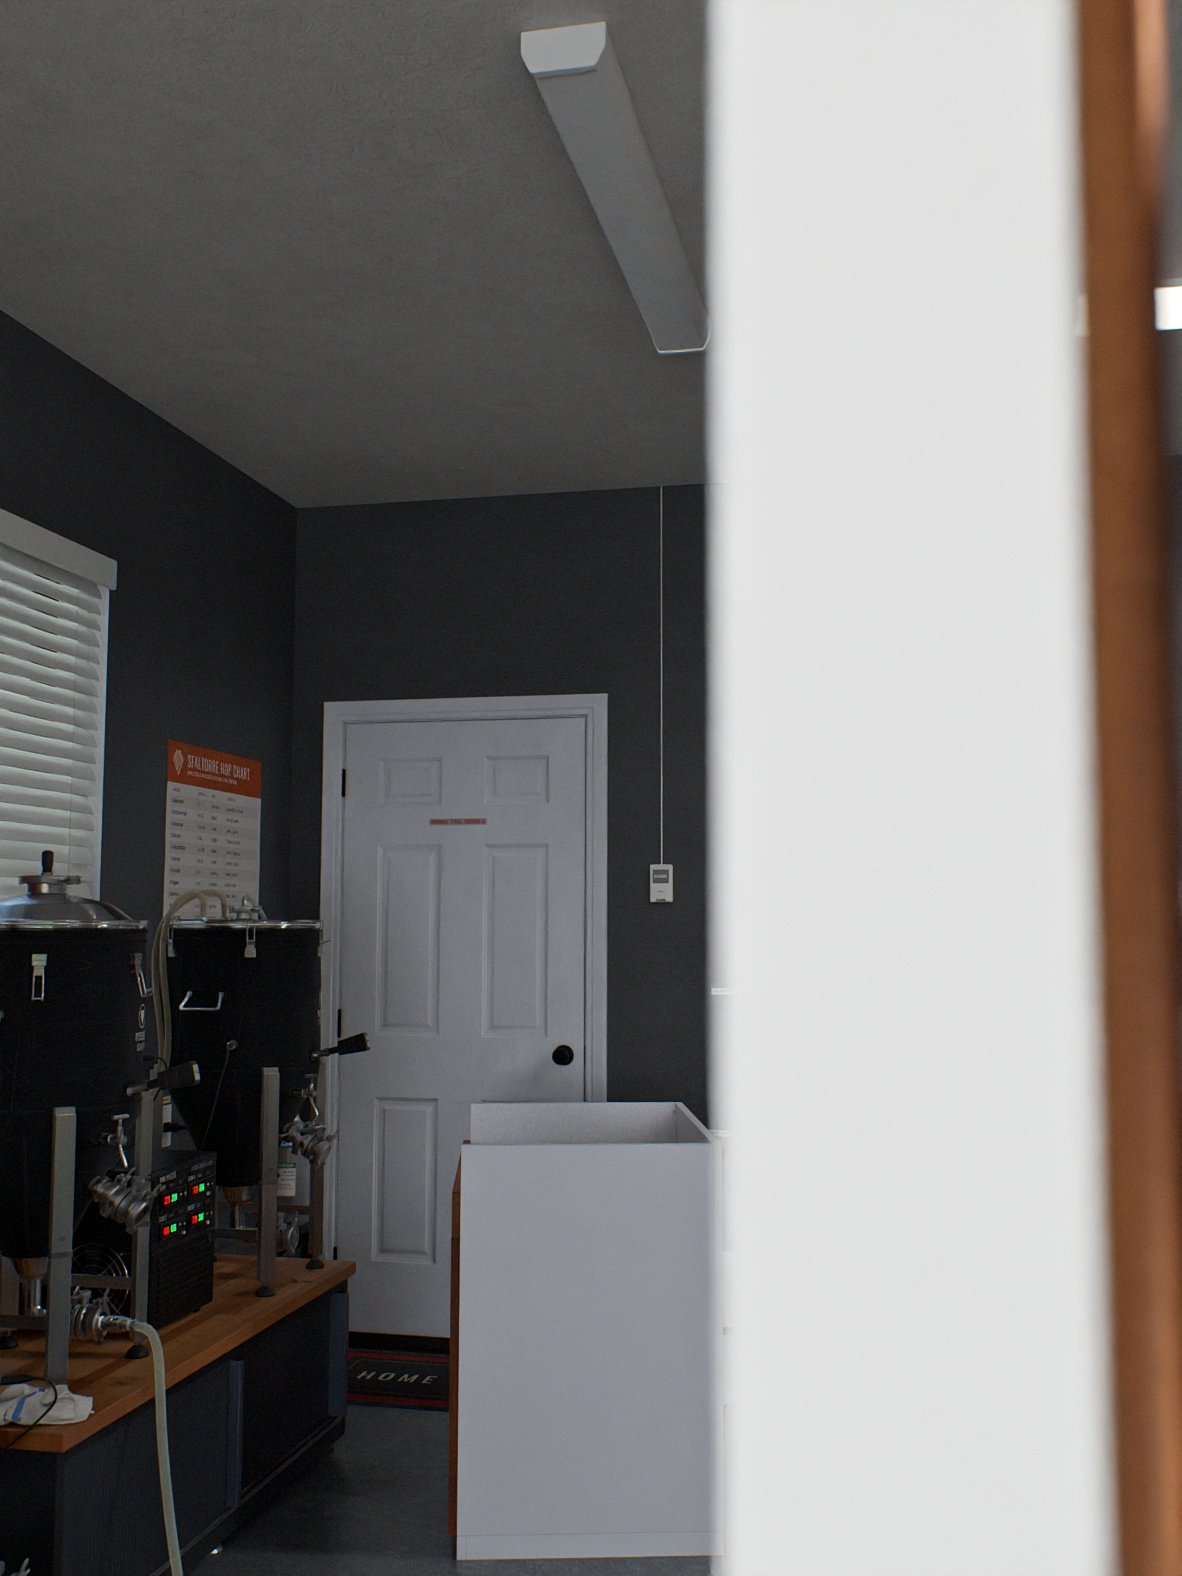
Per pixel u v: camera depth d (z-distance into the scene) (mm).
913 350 252
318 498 5068
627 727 4866
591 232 3115
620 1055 4777
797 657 252
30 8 2359
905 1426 237
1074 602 244
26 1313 2984
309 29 2412
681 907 4776
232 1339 3271
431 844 4974
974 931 242
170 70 2529
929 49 256
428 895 4962
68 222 3079
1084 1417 232
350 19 2385
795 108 260
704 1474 3278
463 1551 3238
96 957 2932
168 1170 3087
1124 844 259
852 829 247
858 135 257
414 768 5014
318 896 5044
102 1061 2931
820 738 250
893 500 250
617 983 4799
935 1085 241
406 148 2780
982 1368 236
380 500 5089
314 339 3690
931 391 251
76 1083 2892
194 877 4403
